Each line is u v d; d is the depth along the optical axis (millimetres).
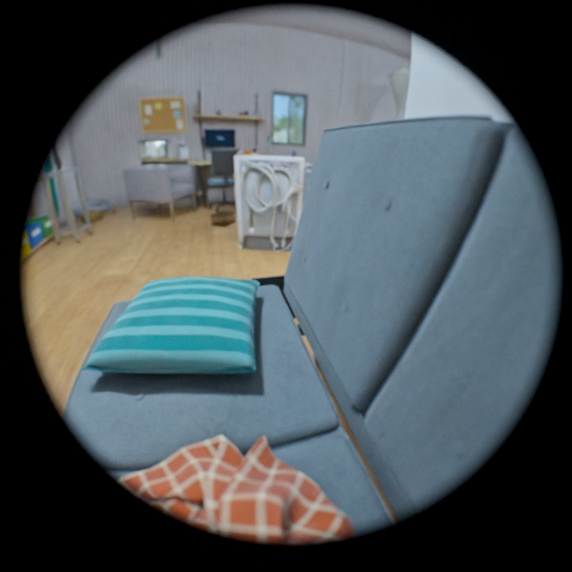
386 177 445
